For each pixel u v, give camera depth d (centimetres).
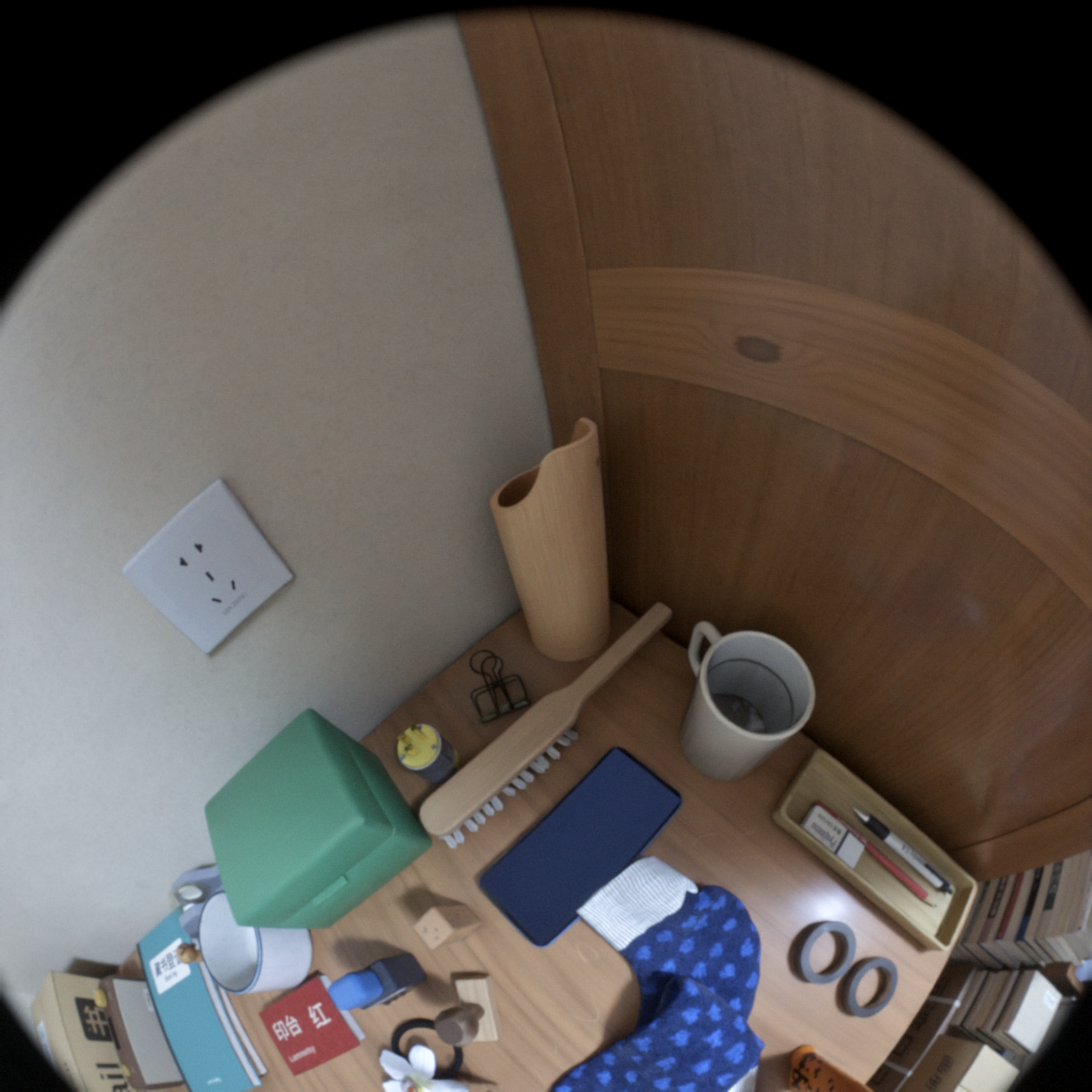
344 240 10.8
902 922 14.8
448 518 28.7
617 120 5.6
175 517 13.6
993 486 7.2
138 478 11.2
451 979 20.6
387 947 22.4
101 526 10.5
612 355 19.5
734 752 21.5
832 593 19.0
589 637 32.9
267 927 17.2
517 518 22.6
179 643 17.6
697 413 18.6
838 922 16.9
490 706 33.9
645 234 11.4
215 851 18.1
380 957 21.8
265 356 12.9
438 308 17.4
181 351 9.2
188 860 24.4
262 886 16.6
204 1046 12.3
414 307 16.4
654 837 24.3
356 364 16.8
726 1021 13.7
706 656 22.6
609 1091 13.3
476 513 30.3
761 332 12.0
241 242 7.2
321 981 19.4
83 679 12.3
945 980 30.2
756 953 17.7
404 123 5.9
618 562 35.9
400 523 26.0
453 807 24.8
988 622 10.4
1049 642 7.0
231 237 6.6
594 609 30.5
